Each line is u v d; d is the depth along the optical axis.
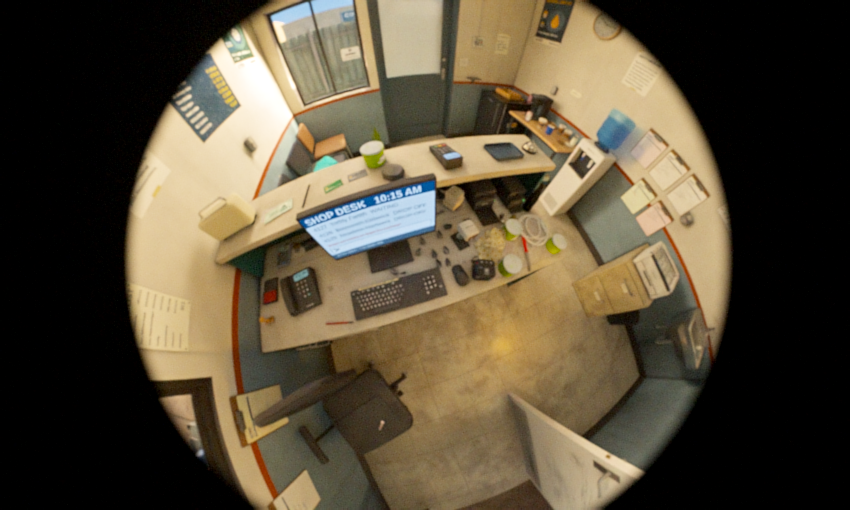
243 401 0.391
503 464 0.884
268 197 0.614
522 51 1.275
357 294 0.736
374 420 0.747
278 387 0.615
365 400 0.794
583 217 1.676
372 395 0.808
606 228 1.407
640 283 0.817
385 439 0.699
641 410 0.668
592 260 1.651
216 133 0.459
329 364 1.179
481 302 1.485
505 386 1.190
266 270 0.795
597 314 1.246
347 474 0.653
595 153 1.043
